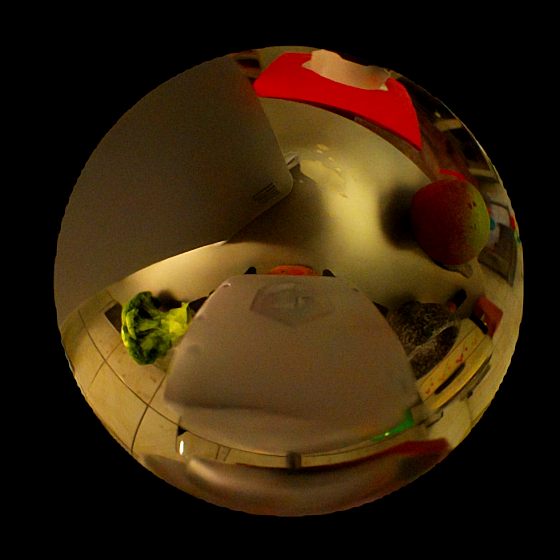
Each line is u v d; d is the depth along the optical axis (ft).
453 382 0.398
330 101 0.332
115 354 0.542
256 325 0.173
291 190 0.491
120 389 0.345
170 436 0.354
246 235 0.610
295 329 0.168
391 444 0.622
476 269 0.535
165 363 0.838
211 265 0.674
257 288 0.276
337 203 0.535
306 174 0.493
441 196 0.233
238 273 0.683
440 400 0.424
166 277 0.720
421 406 1.139
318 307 0.224
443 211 0.244
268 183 0.291
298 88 0.289
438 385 0.534
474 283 0.588
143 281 0.751
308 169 0.483
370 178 0.471
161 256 0.224
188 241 0.280
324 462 0.537
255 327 0.169
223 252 0.645
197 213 0.207
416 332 0.448
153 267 0.698
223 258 0.657
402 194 0.475
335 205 0.540
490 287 1.465
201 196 0.170
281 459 0.543
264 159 0.195
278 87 0.286
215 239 0.432
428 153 1.667
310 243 0.612
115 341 0.631
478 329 0.440
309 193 0.528
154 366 0.749
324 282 0.320
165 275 0.715
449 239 0.260
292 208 0.557
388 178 0.456
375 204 0.517
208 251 0.645
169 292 0.763
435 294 0.665
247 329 0.165
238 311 0.201
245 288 0.276
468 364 0.347
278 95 0.327
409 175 0.424
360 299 0.255
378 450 0.589
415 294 0.675
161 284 0.744
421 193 0.335
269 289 0.273
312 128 0.393
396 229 0.549
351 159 0.445
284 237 0.607
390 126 0.348
